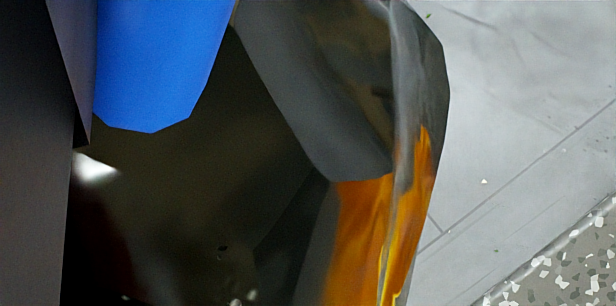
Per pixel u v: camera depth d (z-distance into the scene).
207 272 0.123
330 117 0.136
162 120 0.082
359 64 0.146
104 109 0.081
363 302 0.141
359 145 0.137
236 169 0.124
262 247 0.123
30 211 0.072
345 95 0.141
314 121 0.131
